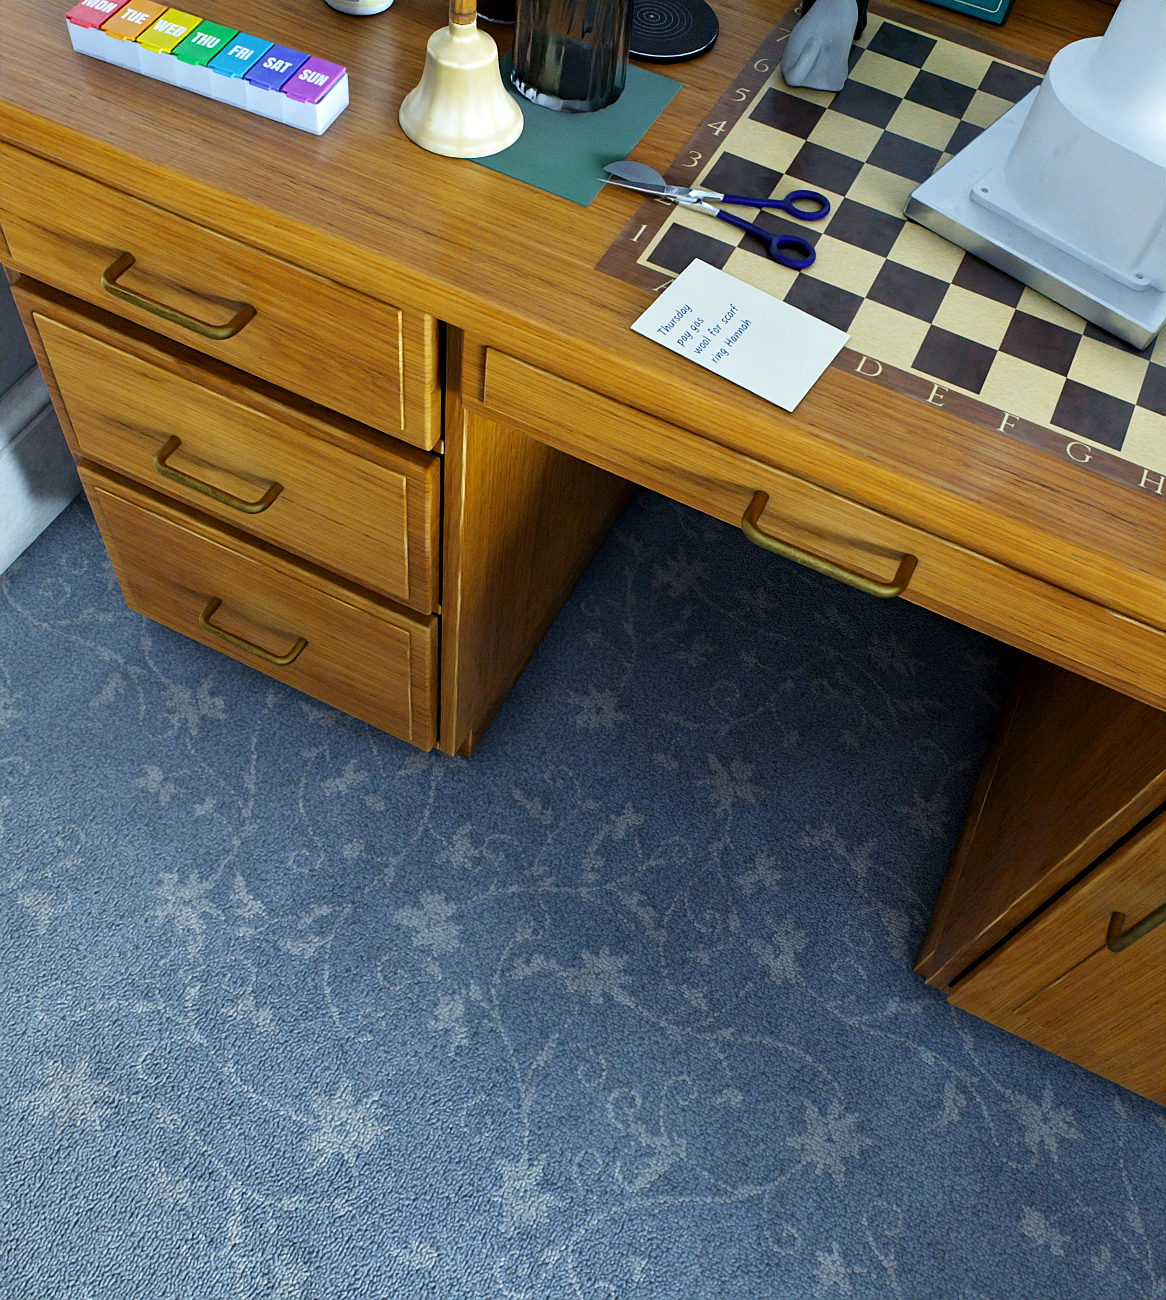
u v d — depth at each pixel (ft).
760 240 2.582
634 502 5.333
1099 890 3.108
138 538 3.947
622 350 2.369
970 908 3.919
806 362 2.394
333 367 2.831
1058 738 3.819
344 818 4.418
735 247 2.562
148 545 3.954
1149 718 3.018
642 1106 3.997
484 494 3.275
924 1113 4.079
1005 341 2.495
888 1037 4.202
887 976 4.317
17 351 4.451
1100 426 2.394
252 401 3.093
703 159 2.707
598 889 4.376
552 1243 3.755
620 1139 3.936
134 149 2.530
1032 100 2.857
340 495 3.232
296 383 2.942
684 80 2.857
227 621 4.132
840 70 2.846
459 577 3.413
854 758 4.770
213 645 4.355
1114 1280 3.866
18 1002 3.966
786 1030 4.178
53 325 3.211
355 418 2.958
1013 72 3.015
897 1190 3.941
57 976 4.022
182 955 4.100
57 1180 3.706
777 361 2.387
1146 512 2.287
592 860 4.432
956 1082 4.145
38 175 2.767
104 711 4.543
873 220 2.656
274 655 3.933
